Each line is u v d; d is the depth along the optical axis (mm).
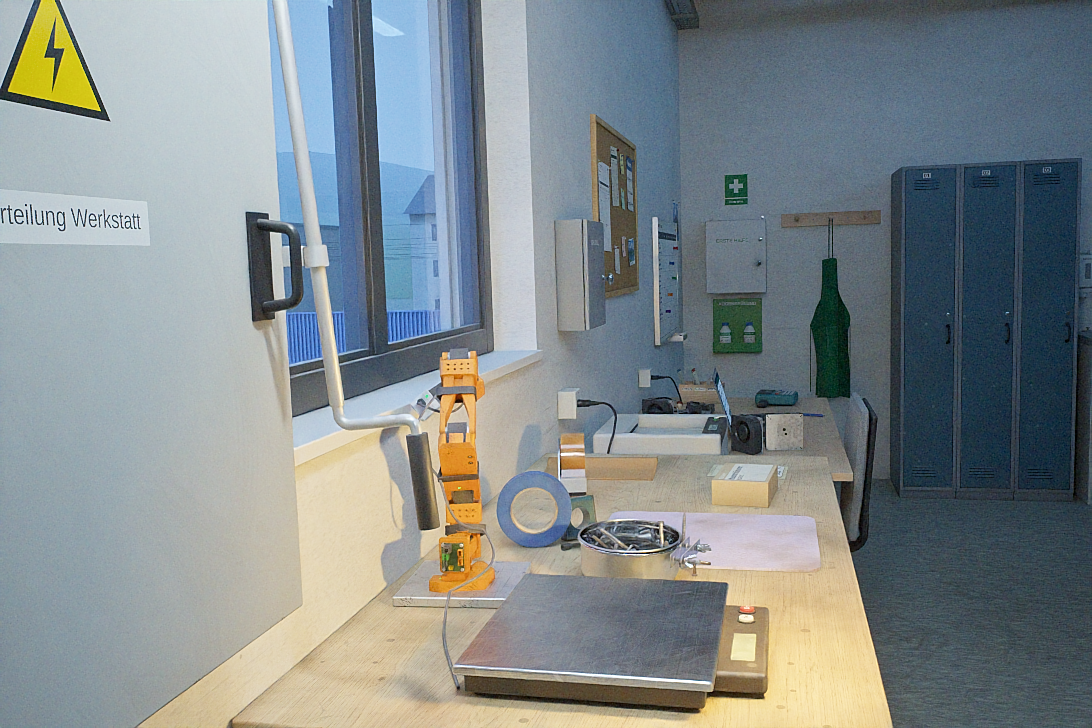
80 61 608
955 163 5732
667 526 1536
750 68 5931
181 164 711
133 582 656
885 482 5923
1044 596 3904
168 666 693
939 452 5450
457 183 2378
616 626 1192
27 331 564
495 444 2081
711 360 6176
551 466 2318
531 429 2384
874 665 1157
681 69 6022
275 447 842
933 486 5477
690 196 6094
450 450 1397
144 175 670
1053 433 5307
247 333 798
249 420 801
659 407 3672
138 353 662
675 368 5721
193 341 725
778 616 1323
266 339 828
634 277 4027
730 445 3373
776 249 6013
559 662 1090
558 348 2683
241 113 792
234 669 1081
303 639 1238
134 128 660
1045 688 3088
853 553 4540
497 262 2440
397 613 1380
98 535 622
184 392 713
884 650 3422
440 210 2430
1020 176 5205
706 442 2558
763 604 1371
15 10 557
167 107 695
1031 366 5295
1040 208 5200
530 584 1358
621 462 2301
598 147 3235
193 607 722
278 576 845
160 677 683
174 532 700
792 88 5889
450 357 1495
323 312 964
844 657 1182
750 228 5877
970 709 2963
